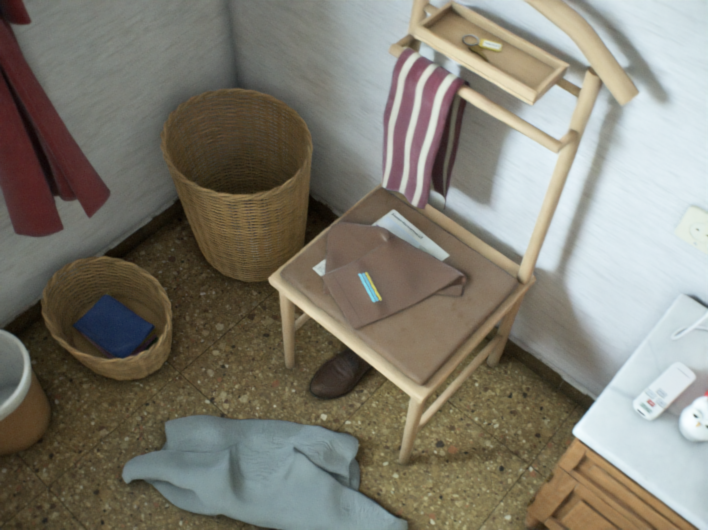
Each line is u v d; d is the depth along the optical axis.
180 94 1.934
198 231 1.969
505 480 1.808
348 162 1.957
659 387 1.276
